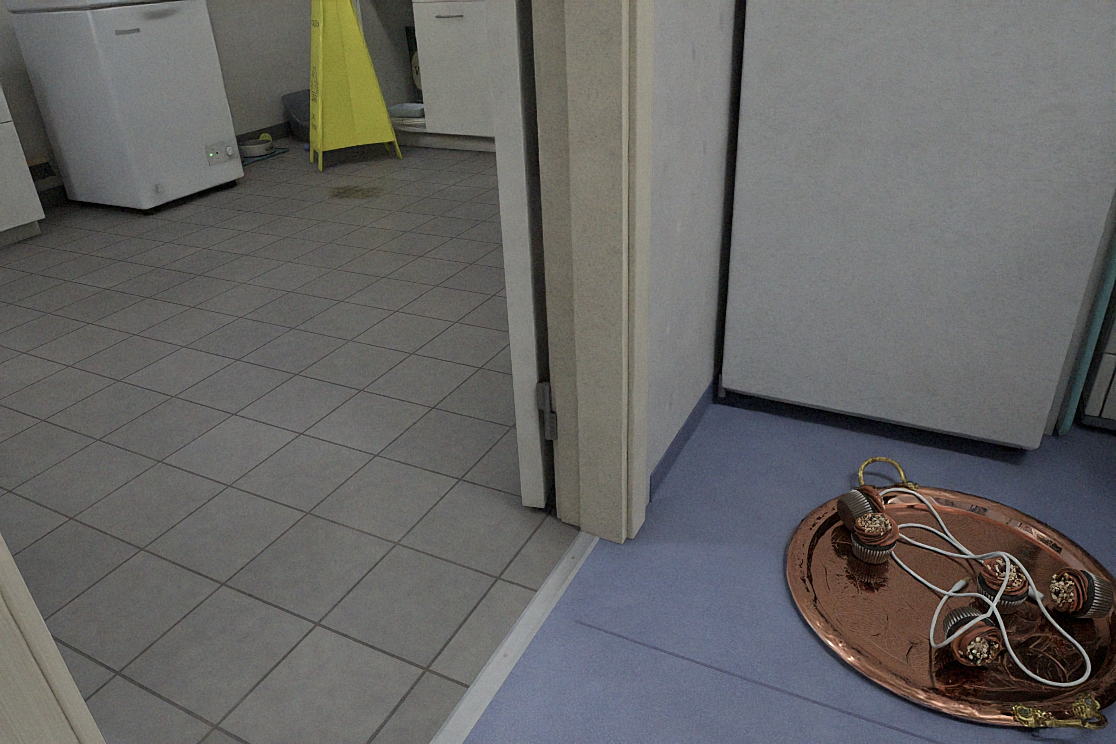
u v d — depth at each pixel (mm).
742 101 1358
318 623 1168
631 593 1197
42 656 403
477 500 1418
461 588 1222
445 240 2717
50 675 409
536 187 1151
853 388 1503
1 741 378
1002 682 1018
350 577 1254
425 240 2727
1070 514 1309
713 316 1566
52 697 412
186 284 2453
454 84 3750
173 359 1982
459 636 1135
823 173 1351
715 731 978
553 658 1093
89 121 3036
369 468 1521
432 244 2685
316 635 1147
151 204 3139
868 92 1261
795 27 1267
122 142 3000
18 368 1976
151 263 2647
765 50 1304
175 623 1177
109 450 1615
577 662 1085
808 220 1399
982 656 1011
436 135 4010
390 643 1129
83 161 3165
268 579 1256
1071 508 1322
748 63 1325
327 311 2212
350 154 4000
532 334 1200
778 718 990
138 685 1075
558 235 1100
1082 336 1456
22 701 384
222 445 1615
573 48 956
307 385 1830
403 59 4187
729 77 1359
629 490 1260
